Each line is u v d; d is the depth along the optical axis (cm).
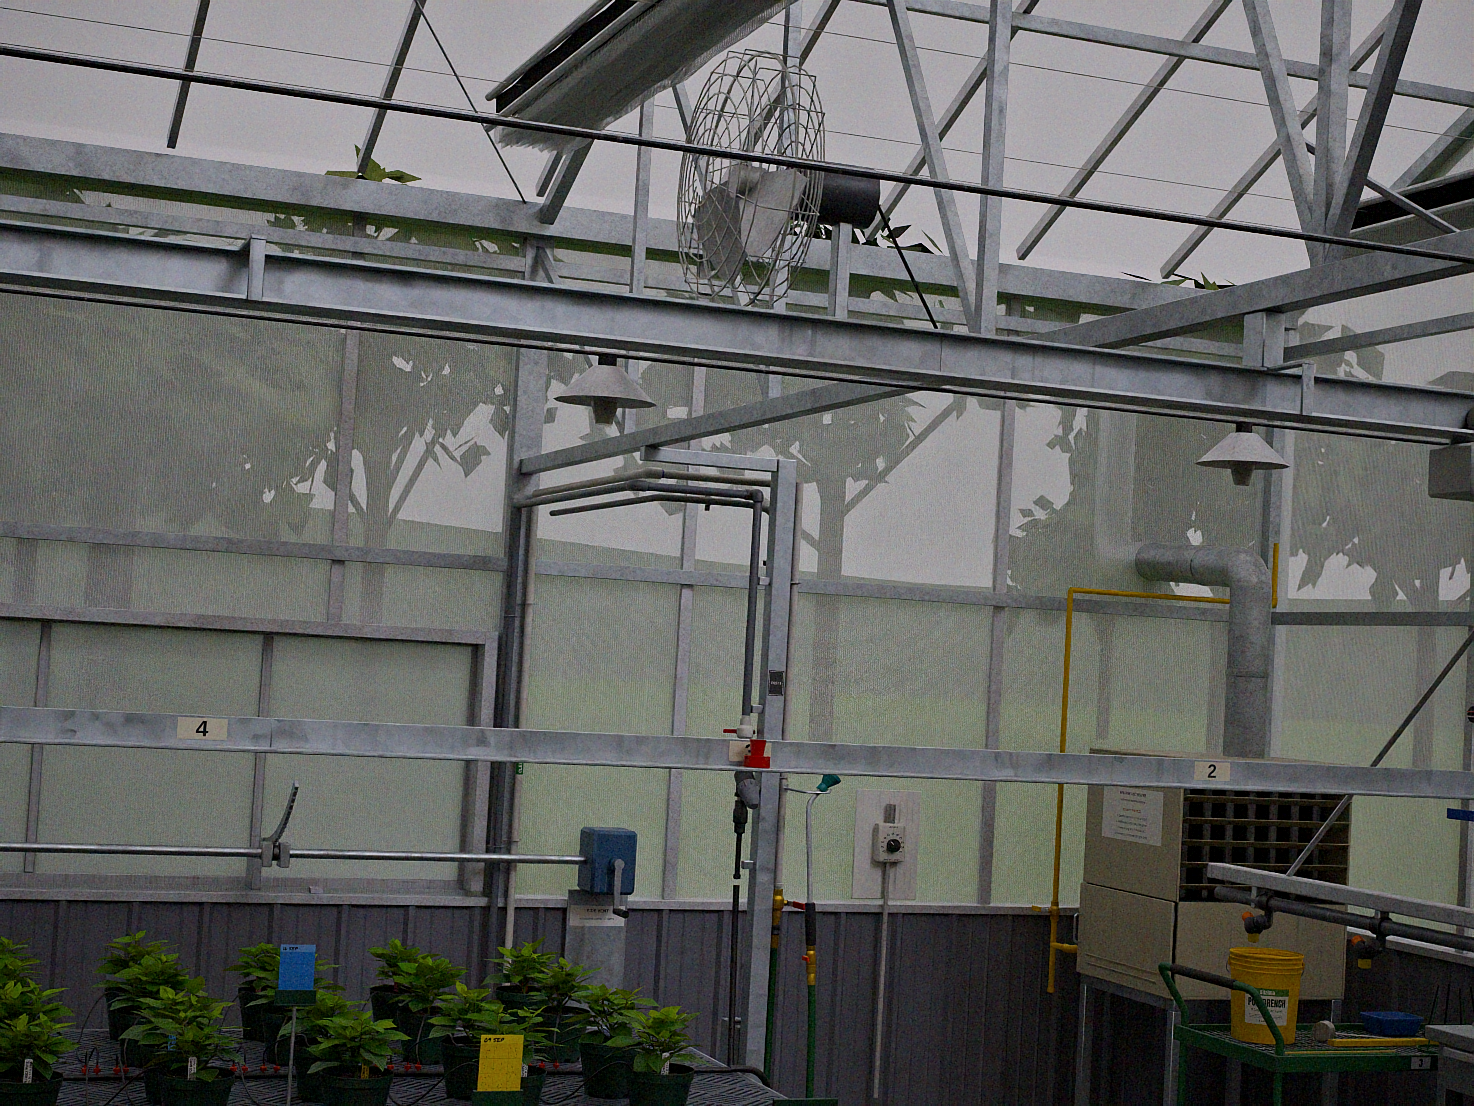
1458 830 782.0
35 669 736.0
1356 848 834.4
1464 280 799.5
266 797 761.6
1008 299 858.9
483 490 783.7
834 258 470.0
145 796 747.5
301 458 761.4
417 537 774.9
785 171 452.6
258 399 756.7
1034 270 850.2
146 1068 517.9
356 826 772.3
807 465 827.6
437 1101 540.1
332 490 764.9
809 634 826.2
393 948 624.3
